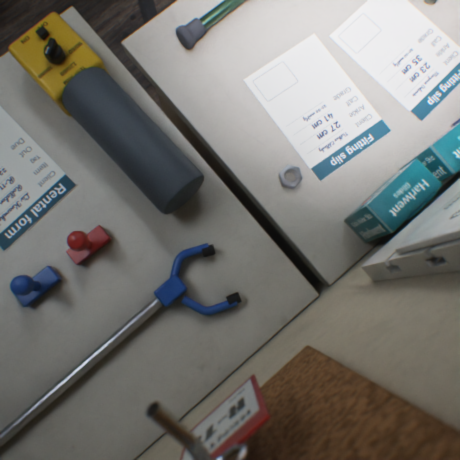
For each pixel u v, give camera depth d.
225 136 0.652
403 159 0.651
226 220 0.631
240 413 0.198
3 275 0.613
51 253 0.619
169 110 0.836
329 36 0.681
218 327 0.606
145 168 0.564
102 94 0.576
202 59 0.672
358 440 0.159
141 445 0.580
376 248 0.611
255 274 0.619
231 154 0.648
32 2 1.672
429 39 0.682
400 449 0.135
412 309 0.283
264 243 0.627
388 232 0.534
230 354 0.601
